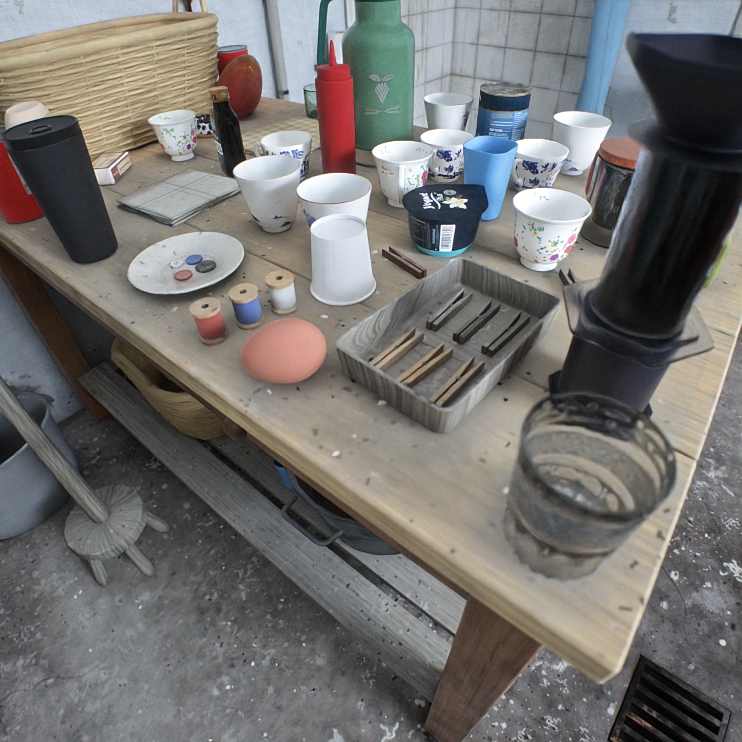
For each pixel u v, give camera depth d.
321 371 0.452
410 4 1.934
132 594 1.112
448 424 0.376
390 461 0.373
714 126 0.222
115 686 0.965
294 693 0.954
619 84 1.938
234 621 1.063
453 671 0.544
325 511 0.790
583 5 1.843
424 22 2.050
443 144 0.779
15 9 0.981
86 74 0.803
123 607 1.089
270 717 0.923
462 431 0.392
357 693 0.951
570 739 0.874
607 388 0.352
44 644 1.026
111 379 1.377
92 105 0.840
